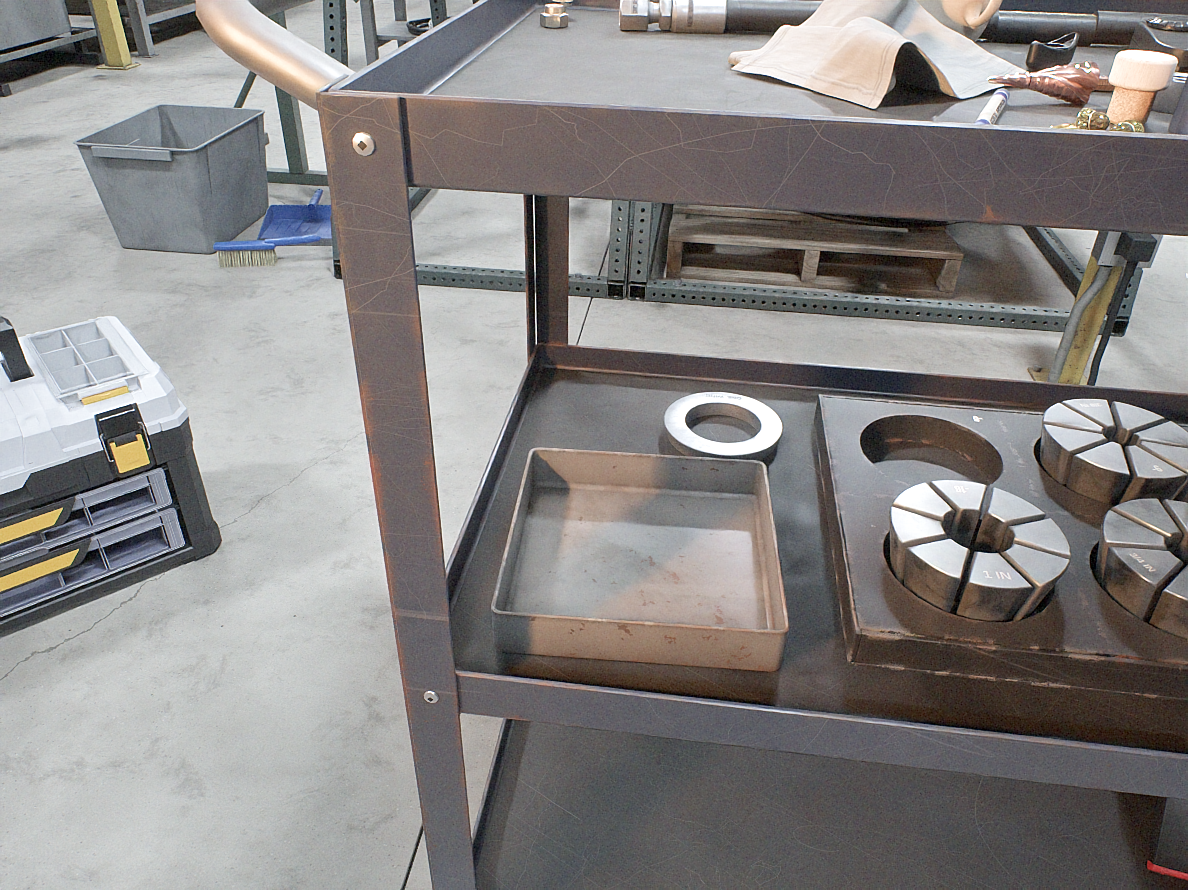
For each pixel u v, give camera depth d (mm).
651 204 2201
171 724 1165
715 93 502
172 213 2416
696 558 699
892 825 882
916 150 355
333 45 2170
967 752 544
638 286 2370
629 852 852
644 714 563
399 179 386
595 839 863
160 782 1093
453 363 1995
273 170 3007
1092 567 698
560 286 909
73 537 1278
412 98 369
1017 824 886
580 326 2163
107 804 1067
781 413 886
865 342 2125
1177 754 525
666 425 836
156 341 2052
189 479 1358
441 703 577
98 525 1298
